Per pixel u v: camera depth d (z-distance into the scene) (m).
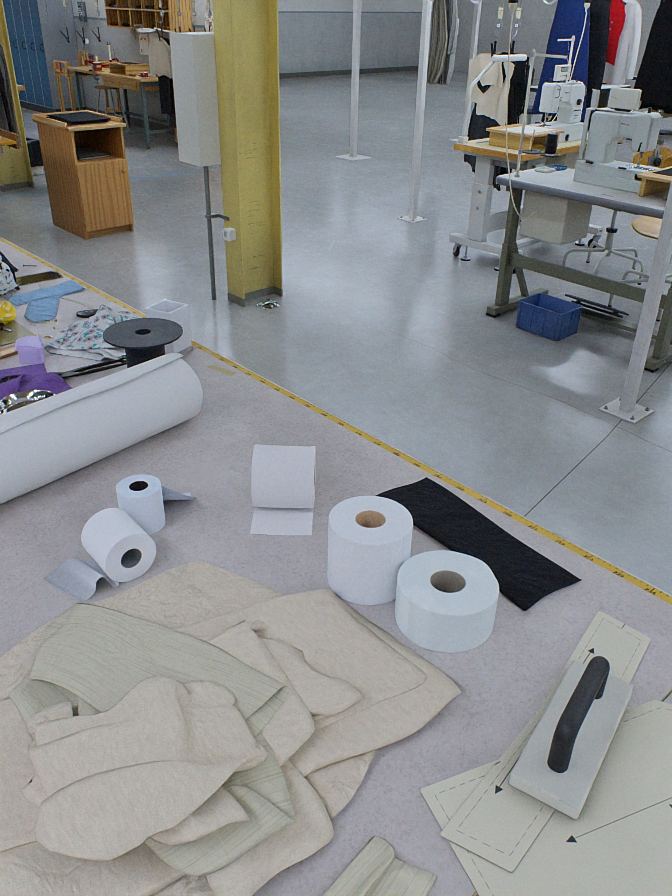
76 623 0.990
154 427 1.398
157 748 0.770
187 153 4.308
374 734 0.856
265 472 1.209
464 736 0.880
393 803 0.805
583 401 3.631
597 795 0.816
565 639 1.016
